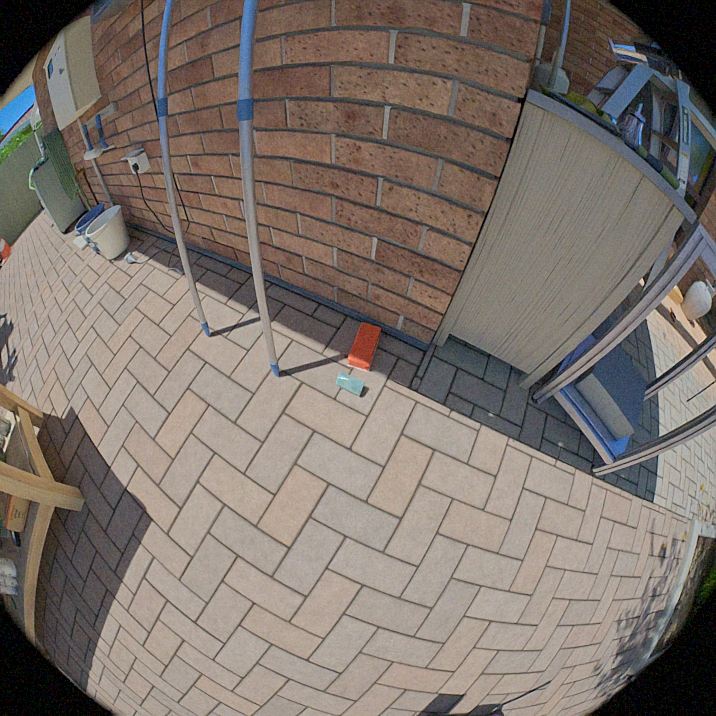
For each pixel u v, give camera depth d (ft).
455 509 2.301
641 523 1.809
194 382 2.875
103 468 2.235
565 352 2.168
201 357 3.044
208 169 2.339
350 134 1.553
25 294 3.809
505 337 2.538
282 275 3.348
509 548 2.043
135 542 1.878
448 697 1.044
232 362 3.017
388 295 2.723
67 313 3.388
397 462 2.548
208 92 1.470
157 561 1.827
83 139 2.320
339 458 2.556
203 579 1.824
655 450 1.409
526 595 1.718
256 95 1.438
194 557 1.936
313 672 1.351
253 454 2.535
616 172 0.853
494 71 0.768
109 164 2.933
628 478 2.228
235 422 2.698
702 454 2.001
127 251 4.139
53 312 3.416
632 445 2.458
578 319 1.857
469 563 2.006
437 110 1.143
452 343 3.208
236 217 2.877
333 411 2.785
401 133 1.376
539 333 2.242
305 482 2.431
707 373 3.048
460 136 1.217
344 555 2.090
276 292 3.523
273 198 2.359
